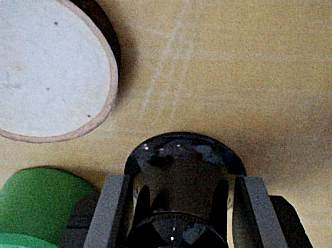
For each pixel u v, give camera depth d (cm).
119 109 10.7
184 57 9.5
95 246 8.2
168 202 9.7
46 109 10.1
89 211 9.9
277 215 9.8
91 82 9.4
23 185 11.9
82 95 9.7
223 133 10.8
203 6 8.6
